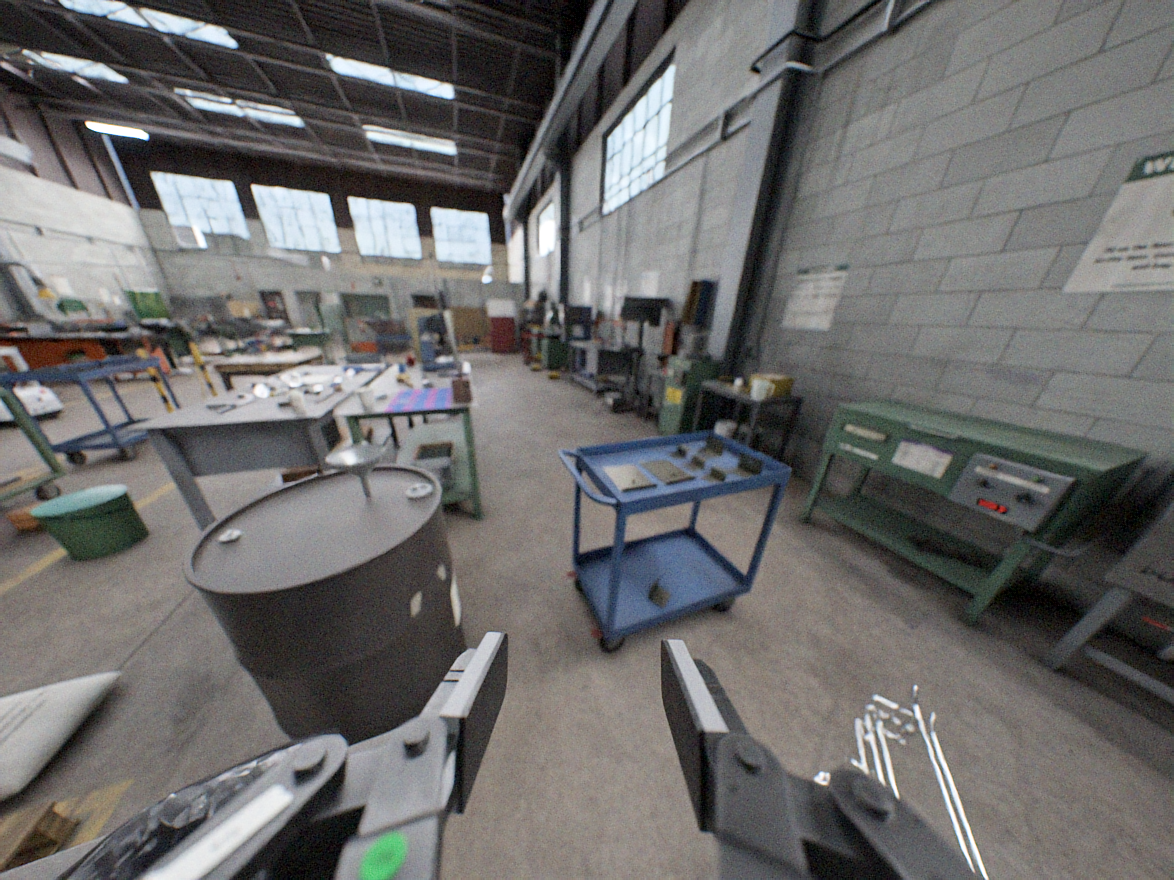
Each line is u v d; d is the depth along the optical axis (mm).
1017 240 1686
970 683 1302
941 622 1565
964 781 1022
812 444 2820
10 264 7094
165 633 1409
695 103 3680
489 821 915
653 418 4564
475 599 1618
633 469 1335
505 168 13338
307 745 63
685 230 4057
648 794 975
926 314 2044
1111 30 1397
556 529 2160
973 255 1834
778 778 58
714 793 64
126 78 7987
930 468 1611
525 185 9333
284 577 686
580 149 6852
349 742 878
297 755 61
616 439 3754
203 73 8225
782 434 3083
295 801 53
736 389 2811
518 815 927
